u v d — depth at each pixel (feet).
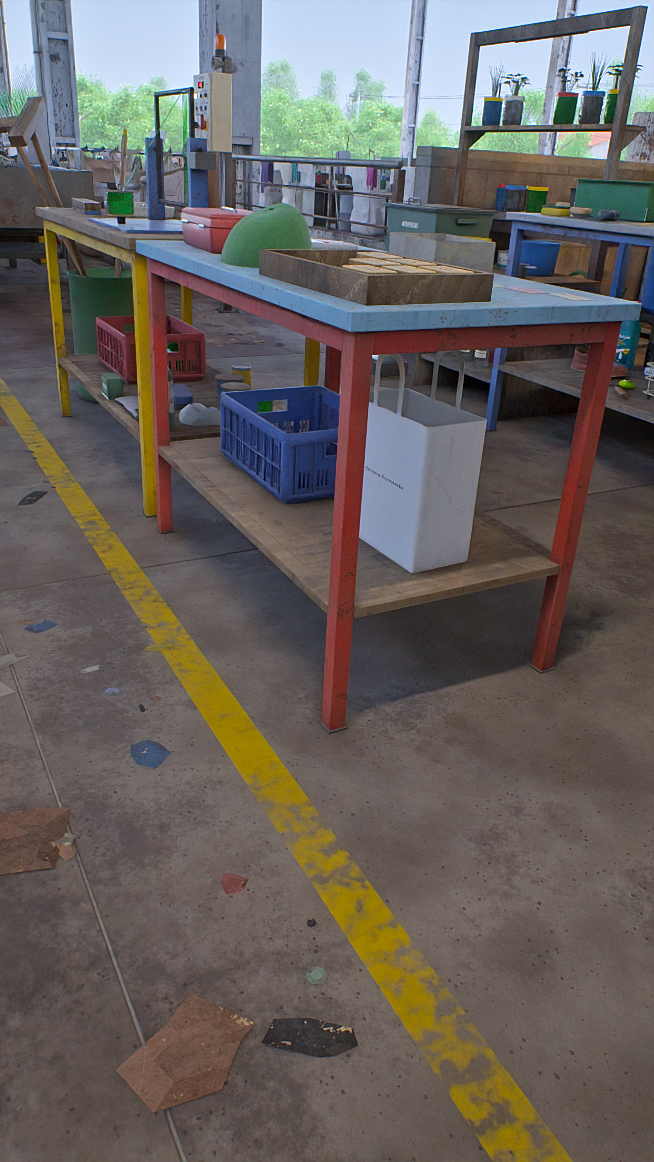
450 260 5.464
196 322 18.131
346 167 44.265
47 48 40.375
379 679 5.810
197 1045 3.332
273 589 6.954
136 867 4.159
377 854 4.324
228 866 4.197
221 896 4.023
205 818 4.494
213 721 5.271
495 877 4.225
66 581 6.886
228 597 6.784
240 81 24.011
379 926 3.913
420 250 5.557
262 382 13.495
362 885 4.132
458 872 4.242
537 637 5.961
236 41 23.530
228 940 3.798
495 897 4.108
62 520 8.020
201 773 4.822
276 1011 3.493
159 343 7.105
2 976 3.572
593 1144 3.077
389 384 13.840
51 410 11.397
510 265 10.681
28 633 6.115
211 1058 3.287
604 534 8.427
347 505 4.572
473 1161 3.002
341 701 5.170
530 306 4.528
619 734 5.378
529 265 12.184
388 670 5.921
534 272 12.207
